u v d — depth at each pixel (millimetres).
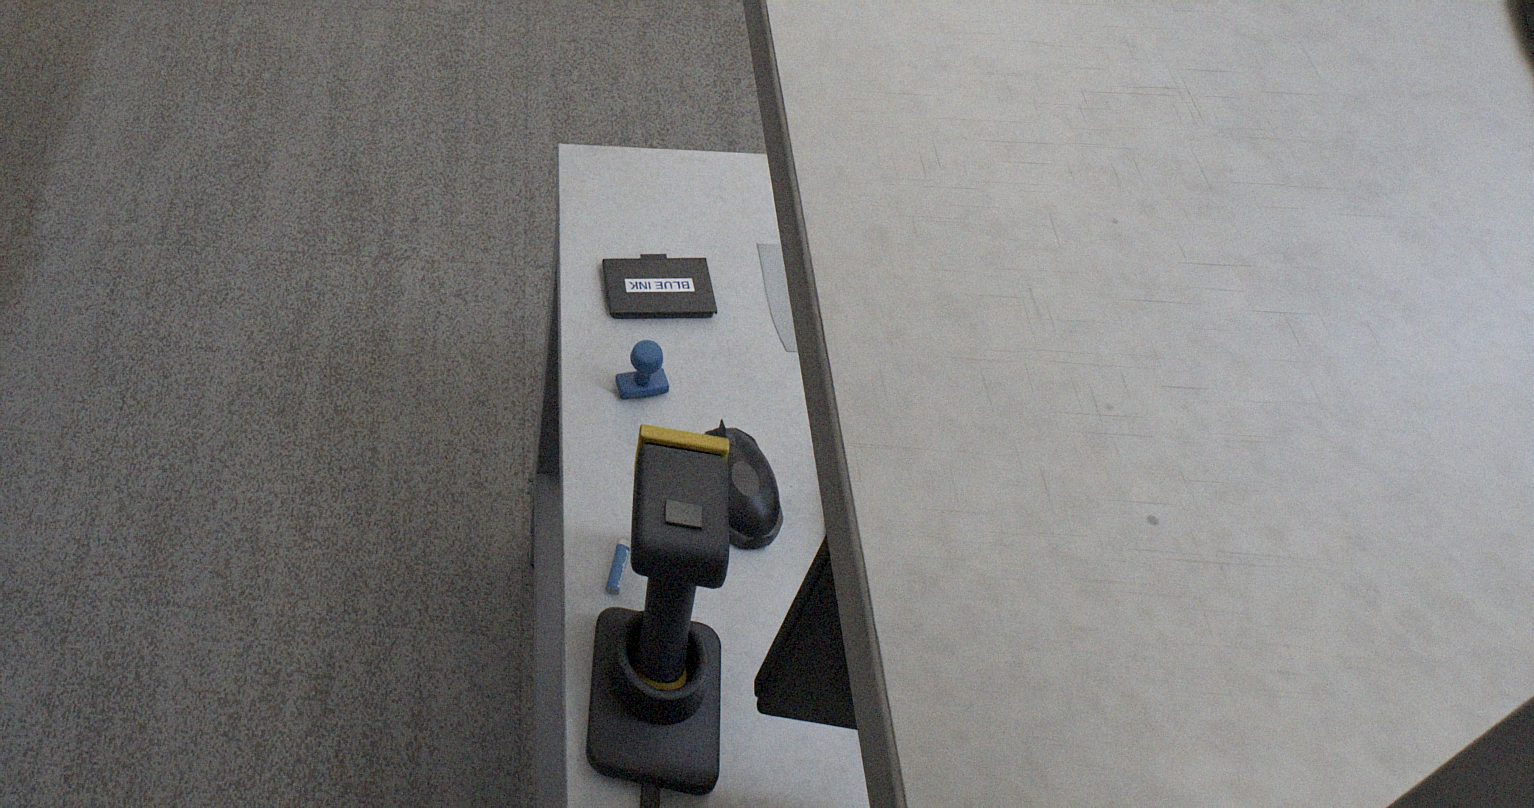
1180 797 229
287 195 2444
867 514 268
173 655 1869
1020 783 232
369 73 2653
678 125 2513
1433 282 298
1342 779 230
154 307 2285
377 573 1936
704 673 969
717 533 932
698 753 966
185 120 2590
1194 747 235
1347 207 314
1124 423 278
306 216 2407
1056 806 229
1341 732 235
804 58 358
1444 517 261
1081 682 243
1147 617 251
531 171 2453
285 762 1762
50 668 1865
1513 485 265
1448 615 248
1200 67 348
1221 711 238
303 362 2192
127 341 2239
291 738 1783
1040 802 230
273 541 1978
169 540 1988
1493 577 252
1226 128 333
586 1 2767
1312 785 229
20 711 1826
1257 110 336
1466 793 132
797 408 1178
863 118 342
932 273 307
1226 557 258
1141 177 323
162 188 2472
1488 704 237
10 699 1838
